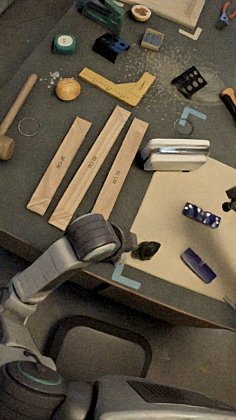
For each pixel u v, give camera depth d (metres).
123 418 0.323
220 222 0.979
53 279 0.585
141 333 1.625
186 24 1.259
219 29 1.301
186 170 1.018
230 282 0.913
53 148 0.956
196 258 0.905
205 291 0.889
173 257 0.908
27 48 2.148
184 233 0.942
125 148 0.986
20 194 0.883
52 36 1.112
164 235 0.927
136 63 1.142
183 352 1.625
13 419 0.326
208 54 1.236
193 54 1.218
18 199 0.876
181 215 0.961
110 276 0.853
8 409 0.331
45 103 1.006
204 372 1.599
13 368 0.372
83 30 1.152
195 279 0.897
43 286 0.594
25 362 0.398
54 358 1.277
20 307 0.624
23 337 0.533
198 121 1.103
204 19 1.315
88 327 1.353
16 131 0.950
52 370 0.409
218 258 0.934
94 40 1.143
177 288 0.878
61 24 1.142
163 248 0.912
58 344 1.312
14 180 0.894
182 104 1.116
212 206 0.993
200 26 1.291
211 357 1.641
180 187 0.995
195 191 1.000
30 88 0.990
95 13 1.161
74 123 0.981
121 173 0.953
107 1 1.075
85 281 1.353
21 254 1.501
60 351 1.281
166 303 0.856
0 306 0.632
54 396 0.354
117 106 1.036
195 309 0.865
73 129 0.973
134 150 0.990
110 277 0.852
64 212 0.874
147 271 0.878
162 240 0.921
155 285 0.869
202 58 1.221
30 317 1.535
